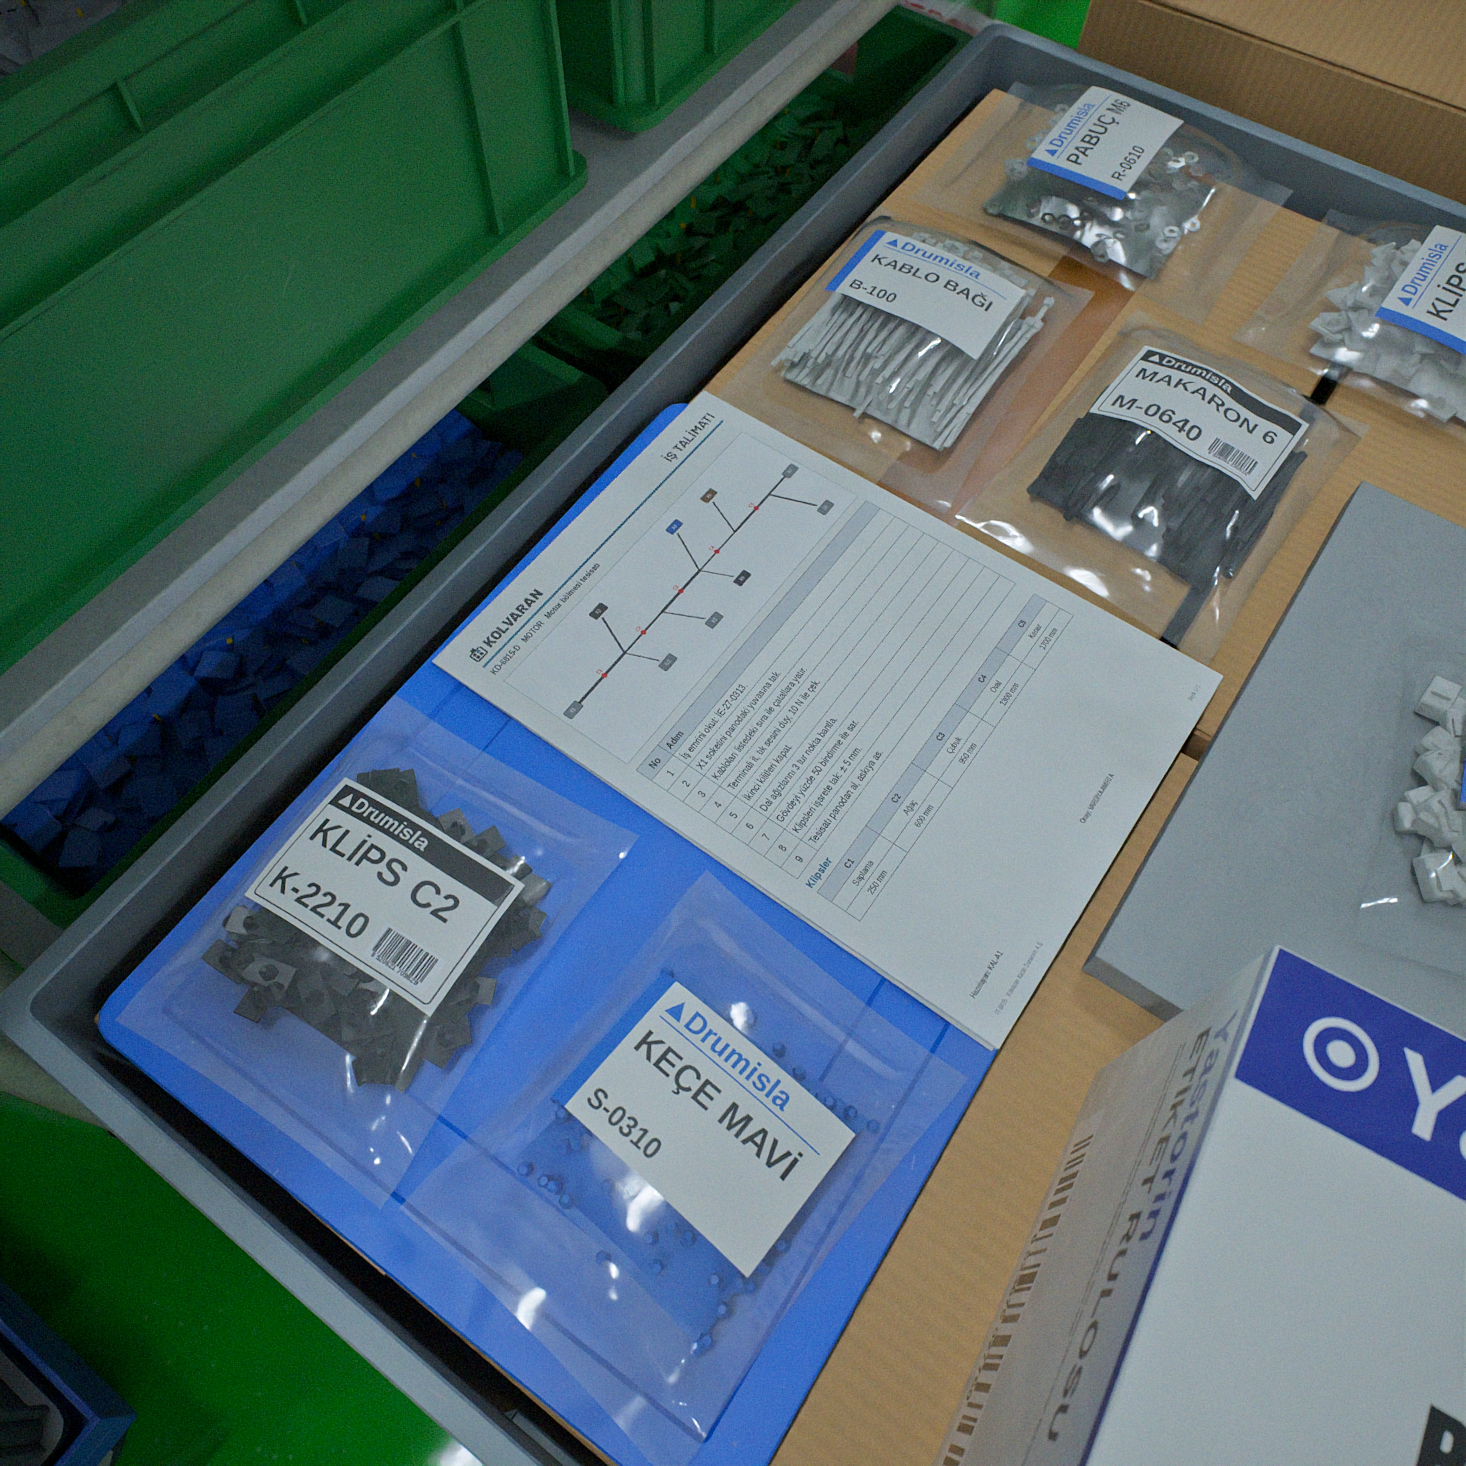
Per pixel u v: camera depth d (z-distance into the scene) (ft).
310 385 1.520
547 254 1.742
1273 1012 0.992
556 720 1.674
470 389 1.758
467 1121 1.419
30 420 1.221
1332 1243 0.906
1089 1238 1.130
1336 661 1.724
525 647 1.733
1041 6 4.666
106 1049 1.626
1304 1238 0.907
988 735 1.669
